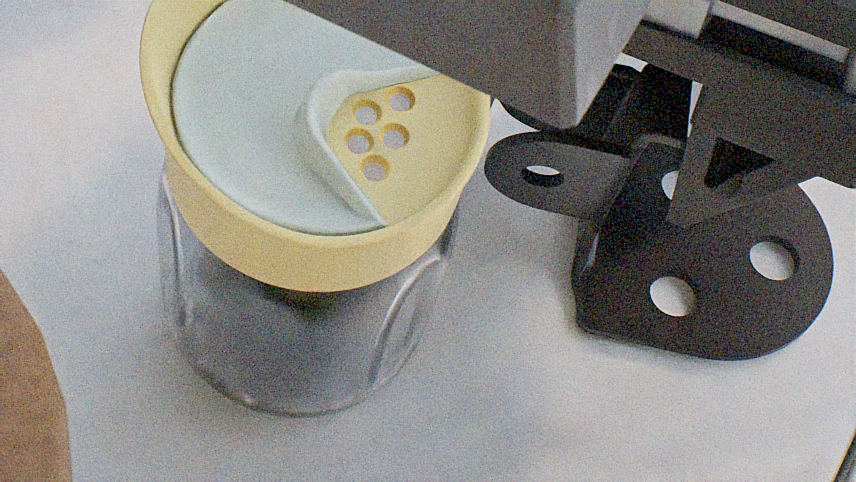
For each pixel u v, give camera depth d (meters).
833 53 0.331
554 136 0.372
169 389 0.398
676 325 0.405
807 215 0.420
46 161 0.428
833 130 0.328
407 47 0.239
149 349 0.403
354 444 0.392
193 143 0.324
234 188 0.320
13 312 0.291
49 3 0.451
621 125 0.387
